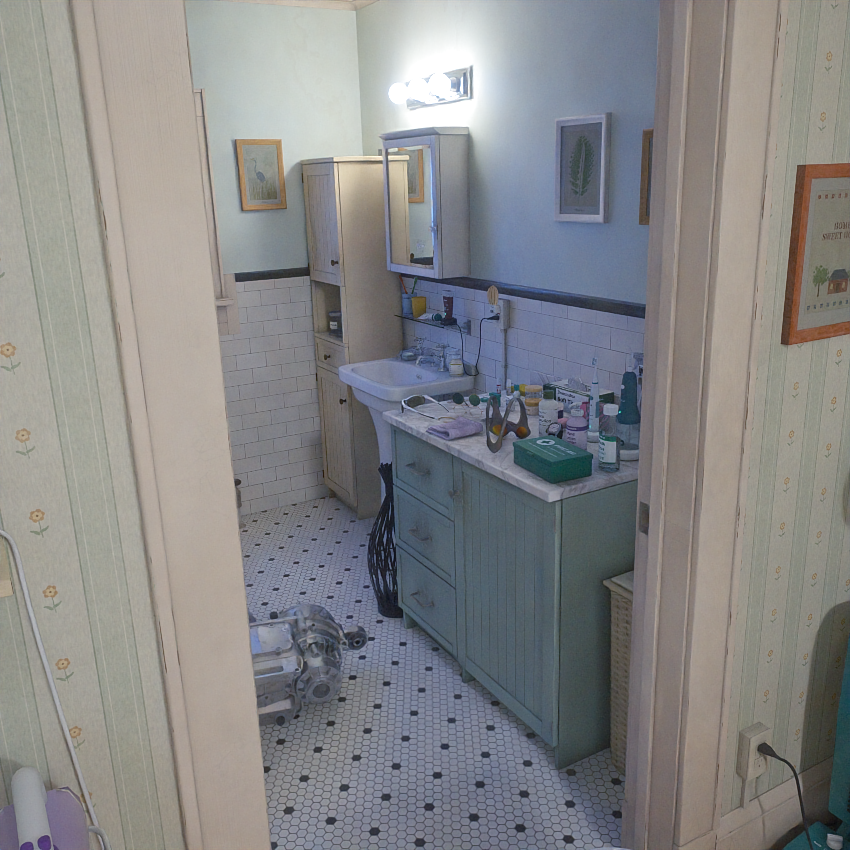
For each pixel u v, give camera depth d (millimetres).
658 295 1618
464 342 3596
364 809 2252
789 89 1501
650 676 1810
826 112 1564
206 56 3695
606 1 2566
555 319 3023
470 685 2784
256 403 4174
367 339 3956
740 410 1612
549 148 2913
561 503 2147
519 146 3057
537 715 2393
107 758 1145
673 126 1502
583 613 2275
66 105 939
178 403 1062
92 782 1142
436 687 2779
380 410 3545
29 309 968
